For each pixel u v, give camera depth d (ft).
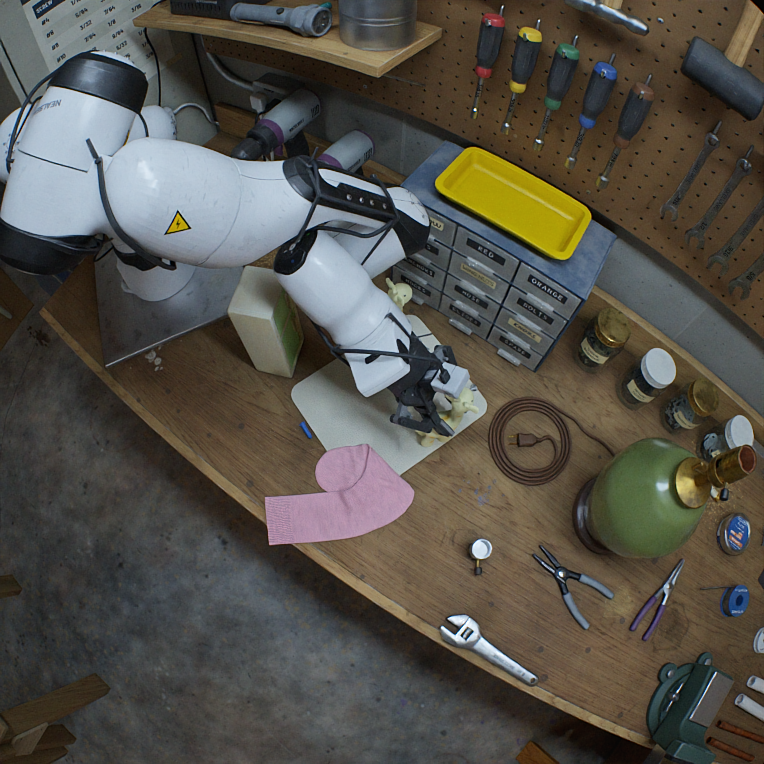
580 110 1.746
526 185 2.213
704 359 2.489
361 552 2.437
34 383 5.936
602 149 1.844
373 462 2.548
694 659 2.122
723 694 1.742
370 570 2.404
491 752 4.324
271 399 2.731
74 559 5.083
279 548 5.244
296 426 2.676
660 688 2.043
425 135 2.579
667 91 1.367
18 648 4.536
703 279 1.992
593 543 2.372
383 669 4.754
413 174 2.280
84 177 1.074
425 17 1.764
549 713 4.480
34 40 1.673
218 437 2.650
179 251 1.284
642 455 1.896
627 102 1.465
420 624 2.301
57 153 0.984
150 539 5.232
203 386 2.757
